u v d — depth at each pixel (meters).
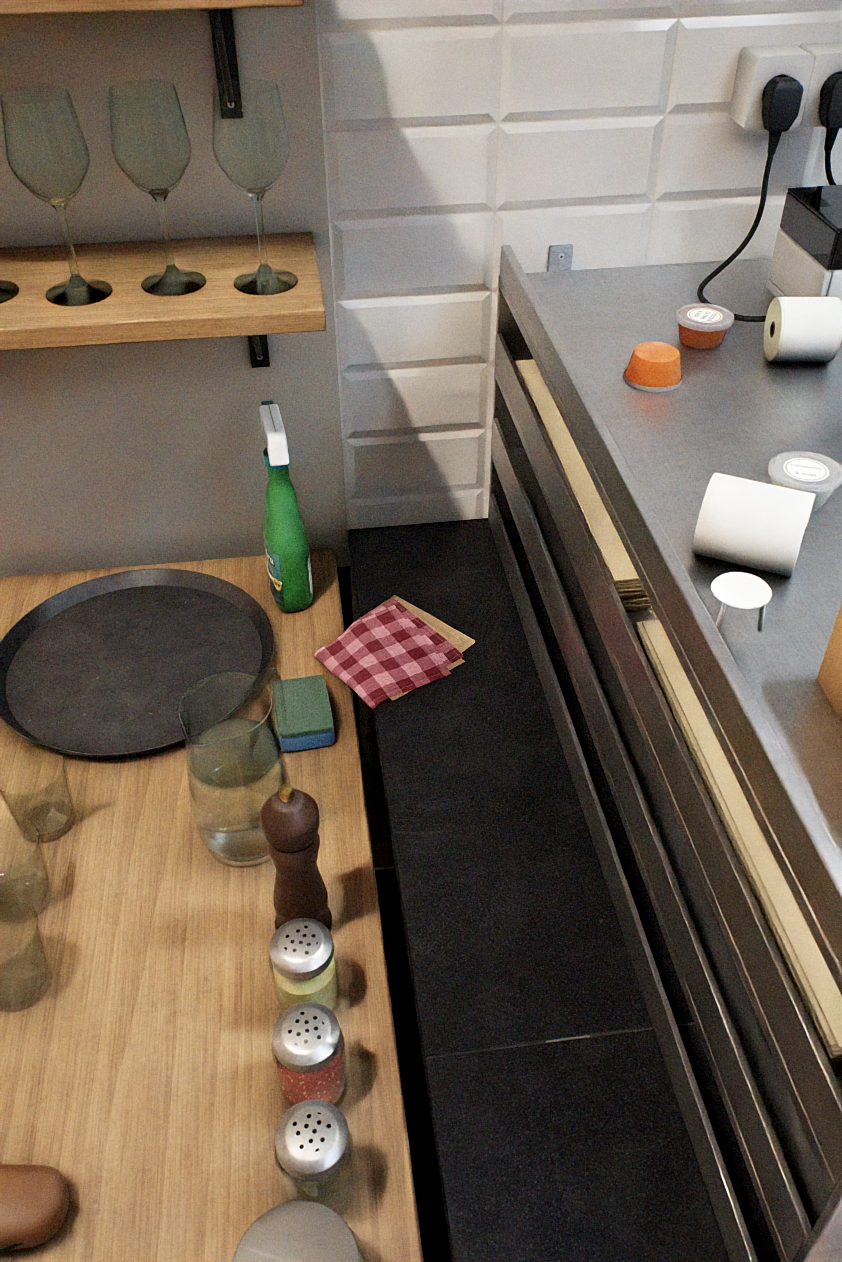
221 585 1.477
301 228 1.284
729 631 0.812
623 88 1.232
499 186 1.284
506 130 1.244
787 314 1.107
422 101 1.211
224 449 1.462
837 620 0.730
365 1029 0.989
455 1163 0.878
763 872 0.741
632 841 0.977
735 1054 0.766
